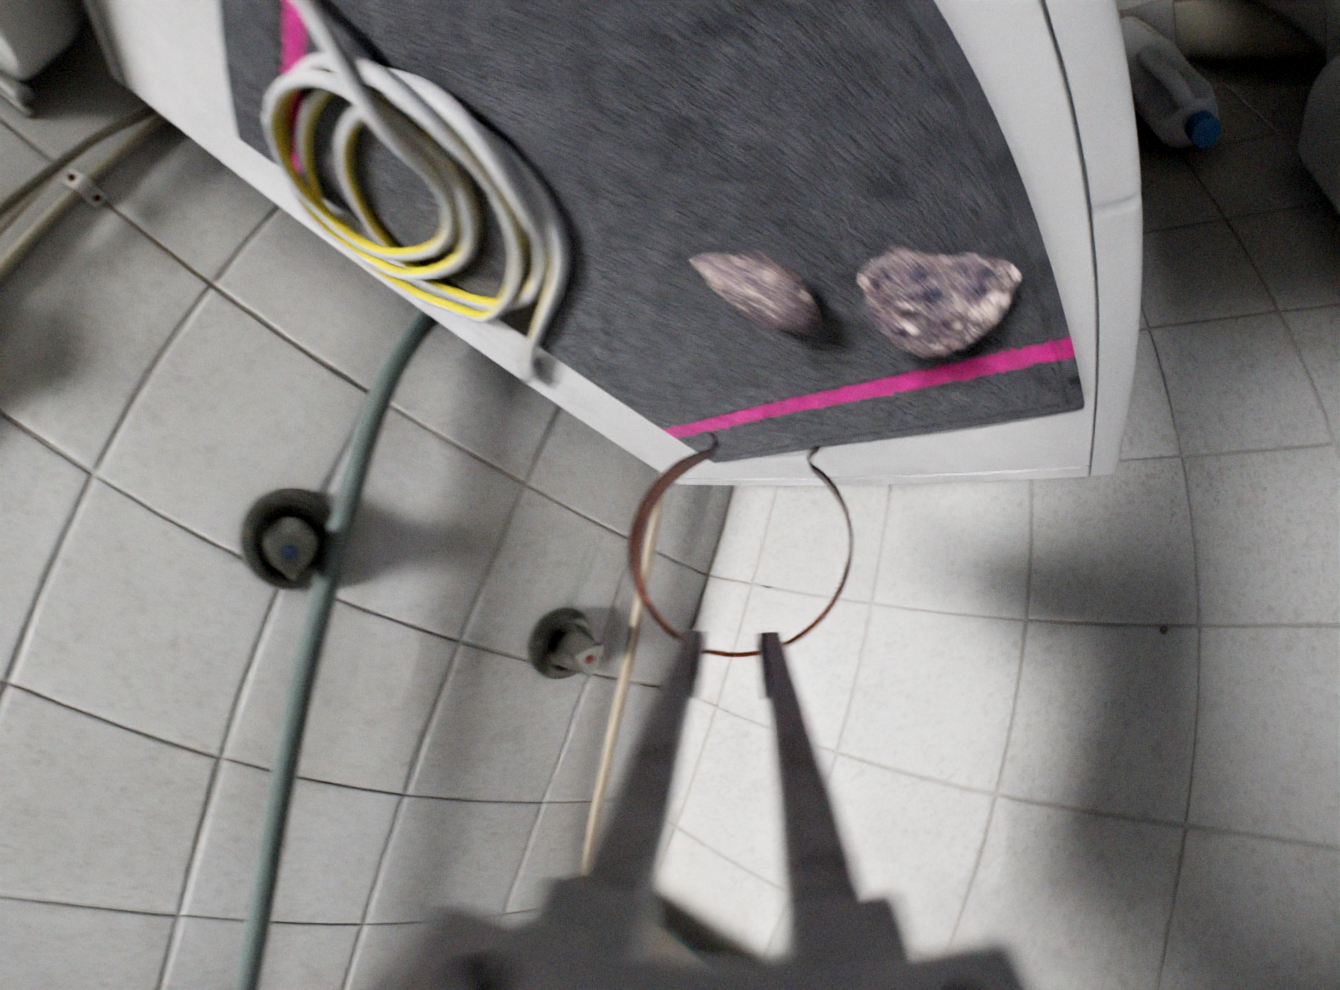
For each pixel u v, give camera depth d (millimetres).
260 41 109
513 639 364
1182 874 114
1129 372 133
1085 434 174
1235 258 262
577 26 98
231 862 154
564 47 105
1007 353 150
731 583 532
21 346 119
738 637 483
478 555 353
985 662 305
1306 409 178
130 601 159
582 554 429
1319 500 152
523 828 331
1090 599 269
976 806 241
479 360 370
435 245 199
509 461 383
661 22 93
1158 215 348
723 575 546
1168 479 260
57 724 104
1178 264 314
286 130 149
